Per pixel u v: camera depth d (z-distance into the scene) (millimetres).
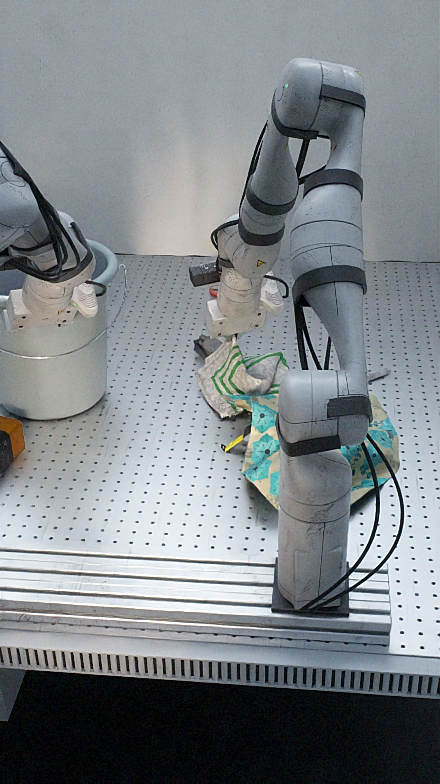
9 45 2175
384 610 1268
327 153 2225
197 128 2229
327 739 1864
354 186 1192
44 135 2275
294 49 2113
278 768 1809
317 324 2064
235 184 2290
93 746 1860
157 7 2095
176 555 1368
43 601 1294
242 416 1755
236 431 1713
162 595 1298
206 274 1693
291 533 1215
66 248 1238
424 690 1244
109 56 2163
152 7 2097
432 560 1412
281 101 1238
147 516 1510
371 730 1880
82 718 1918
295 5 2066
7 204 974
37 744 1866
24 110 2250
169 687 1982
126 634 1293
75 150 2287
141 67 2171
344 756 1830
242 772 1803
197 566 1347
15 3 2125
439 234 2302
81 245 1274
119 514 1515
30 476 1607
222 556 1364
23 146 2296
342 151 1217
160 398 1814
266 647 1272
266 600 1287
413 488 1559
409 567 1397
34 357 1657
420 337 2005
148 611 1281
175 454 1654
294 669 1253
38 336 1636
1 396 1757
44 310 1446
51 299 1411
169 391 1835
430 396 1803
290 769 1807
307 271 1166
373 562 1348
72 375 1705
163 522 1496
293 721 1902
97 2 2105
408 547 1435
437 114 2154
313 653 1262
